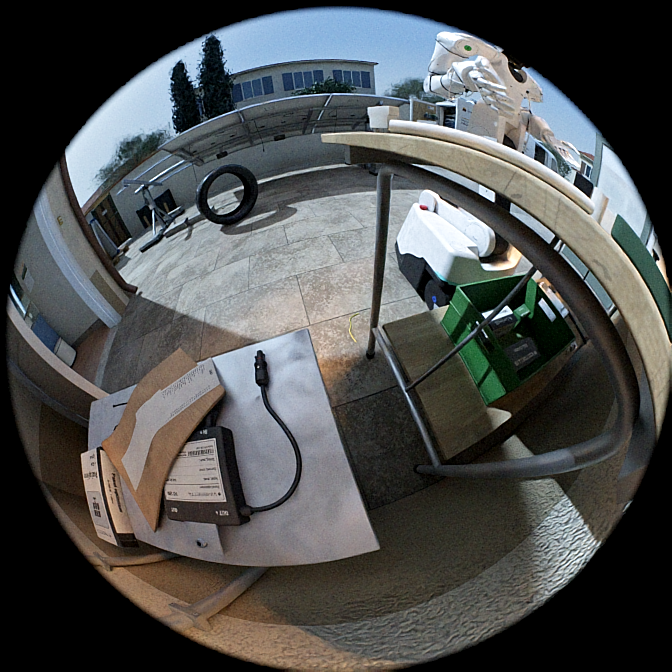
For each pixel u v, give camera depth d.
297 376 0.271
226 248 1.484
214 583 0.114
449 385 0.515
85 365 0.946
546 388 0.653
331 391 0.772
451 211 0.709
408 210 1.639
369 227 1.443
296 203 1.897
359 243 1.312
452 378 0.525
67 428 0.341
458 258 0.628
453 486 0.424
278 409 0.247
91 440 0.189
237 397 0.258
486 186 0.061
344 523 0.167
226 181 3.530
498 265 0.659
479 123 0.301
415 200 1.815
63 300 0.678
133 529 0.109
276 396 0.257
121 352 0.974
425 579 0.107
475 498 0.277
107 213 2.191
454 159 0.068
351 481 0.195
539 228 1.727
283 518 0.171
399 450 0.632
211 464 0.181
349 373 0.808
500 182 0.053
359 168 2.911
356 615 0.068
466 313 0.482
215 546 0.122
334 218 1.573
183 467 0.175
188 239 1.819
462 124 1.795
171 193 3.051
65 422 0.339
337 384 0.786
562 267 0.083
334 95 1.275
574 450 0.079
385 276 1.105
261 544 0.149
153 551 0.142
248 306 1.057
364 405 0.733
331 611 0.080
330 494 0.188
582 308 0.072
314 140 3.358
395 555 0.196
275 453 0.217
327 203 1.809
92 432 0.201
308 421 0.237
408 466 0.596
